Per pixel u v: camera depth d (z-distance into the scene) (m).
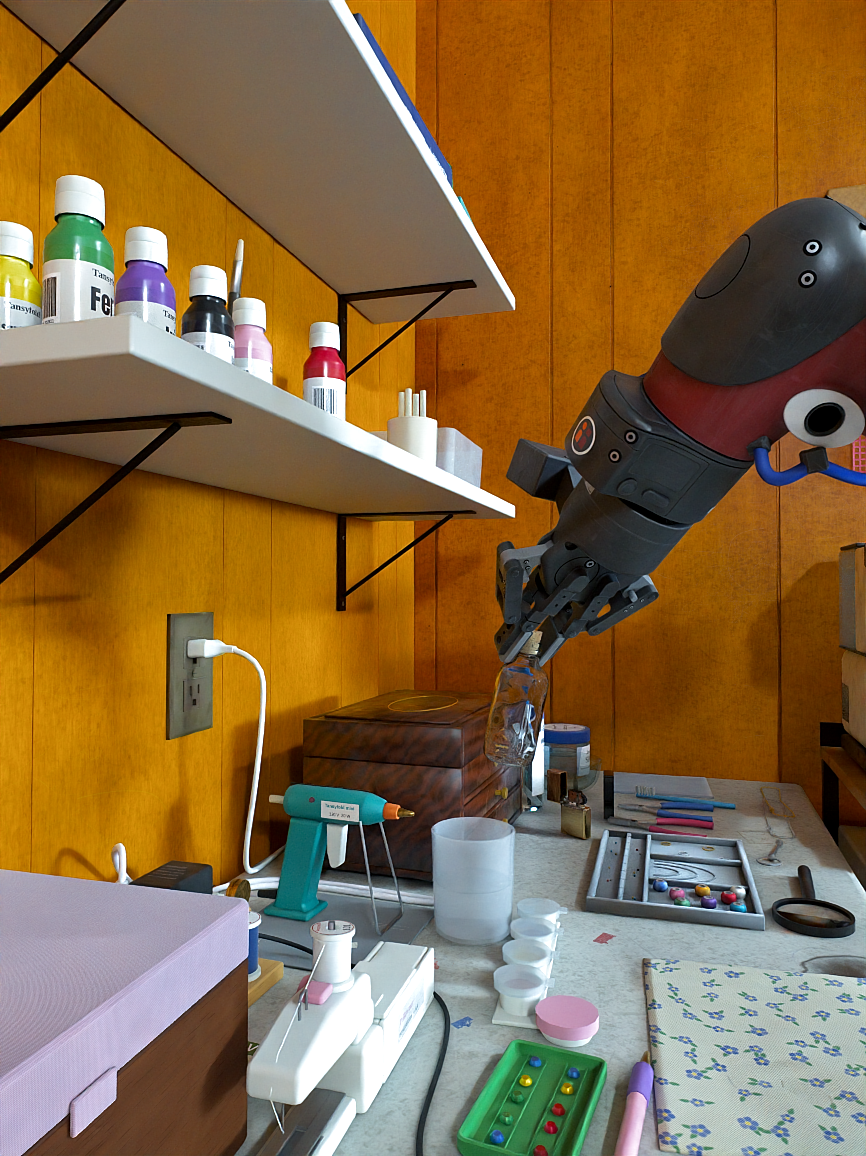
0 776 0.551
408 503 0.956
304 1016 0.411
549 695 1.332
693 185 1.282
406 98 0.751
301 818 0.709
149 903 0.418
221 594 0.817
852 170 1.215
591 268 1.327
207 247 0.795
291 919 0.699
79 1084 0.301
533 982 0.559
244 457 0.624
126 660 0.677
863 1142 0.419
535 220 1.356
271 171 0.774
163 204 0.728
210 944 0.387
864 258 0.387
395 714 0.837
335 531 1.086
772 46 1.252
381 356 1.256
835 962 0.625
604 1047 0.508
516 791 0.982
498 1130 0.420
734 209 1.263
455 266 1.000
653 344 1.295
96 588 0.642
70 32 0.581
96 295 0.426
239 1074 0.413
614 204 1.318
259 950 0.639
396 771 0.789
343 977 0.439
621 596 0.592
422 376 1.409
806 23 1.238
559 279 1.342
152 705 0.710
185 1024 0.367
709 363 0.424
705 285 0.431
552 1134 0.422
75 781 0.619
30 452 0.578
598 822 0.999
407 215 0.864
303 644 0.993
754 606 1.242
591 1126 0.433
